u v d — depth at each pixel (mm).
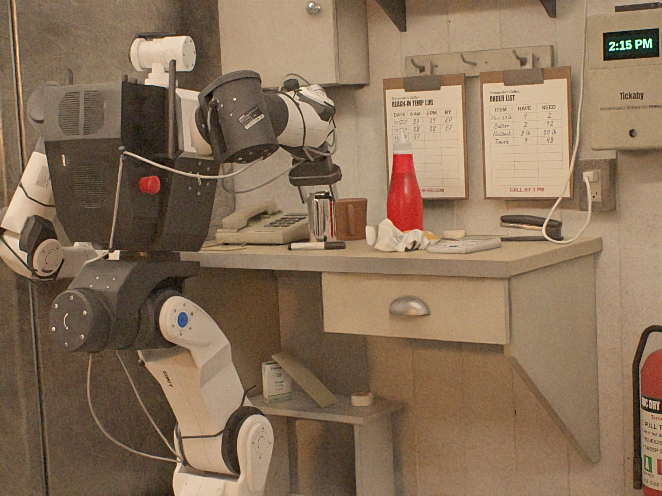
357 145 3213
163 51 2397
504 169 2934
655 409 2651
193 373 2449
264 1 3139
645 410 2679
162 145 2295
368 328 2707
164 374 2499
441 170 3031
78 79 2972
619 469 2897
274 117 2306
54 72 2910
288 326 3405
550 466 2998
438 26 3037
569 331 2763
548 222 2808
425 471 3204
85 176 2407
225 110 2255
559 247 2676
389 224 2829
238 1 3186
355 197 3232
